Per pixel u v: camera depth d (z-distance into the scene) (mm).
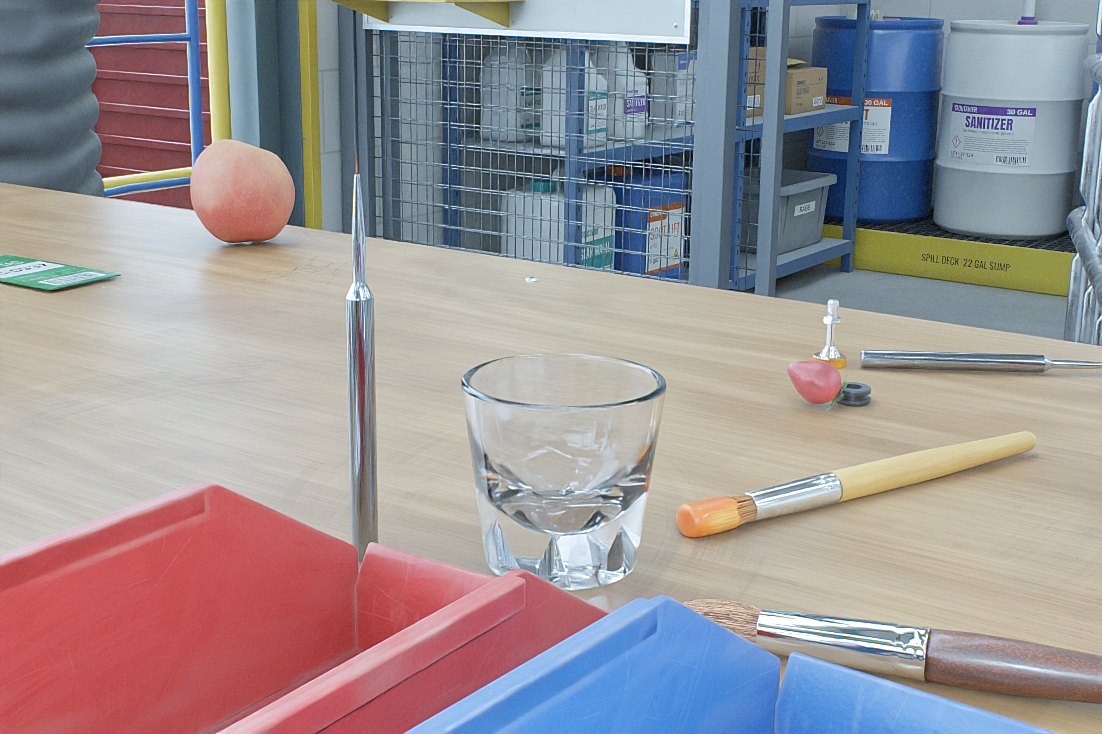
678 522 573
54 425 696
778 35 3068
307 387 764
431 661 316
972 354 807
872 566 545
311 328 887
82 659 372
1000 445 656
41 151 1644
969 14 5762
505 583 340
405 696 316
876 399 756
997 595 521
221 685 416
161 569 390
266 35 3611
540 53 4198
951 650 447
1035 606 513
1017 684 441
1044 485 633
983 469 653
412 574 450
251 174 1108
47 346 837
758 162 5562
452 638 322
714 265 3195
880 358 808
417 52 3934
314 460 652
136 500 601
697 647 349
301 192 3702
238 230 1118
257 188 1110
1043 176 5205
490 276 1041
